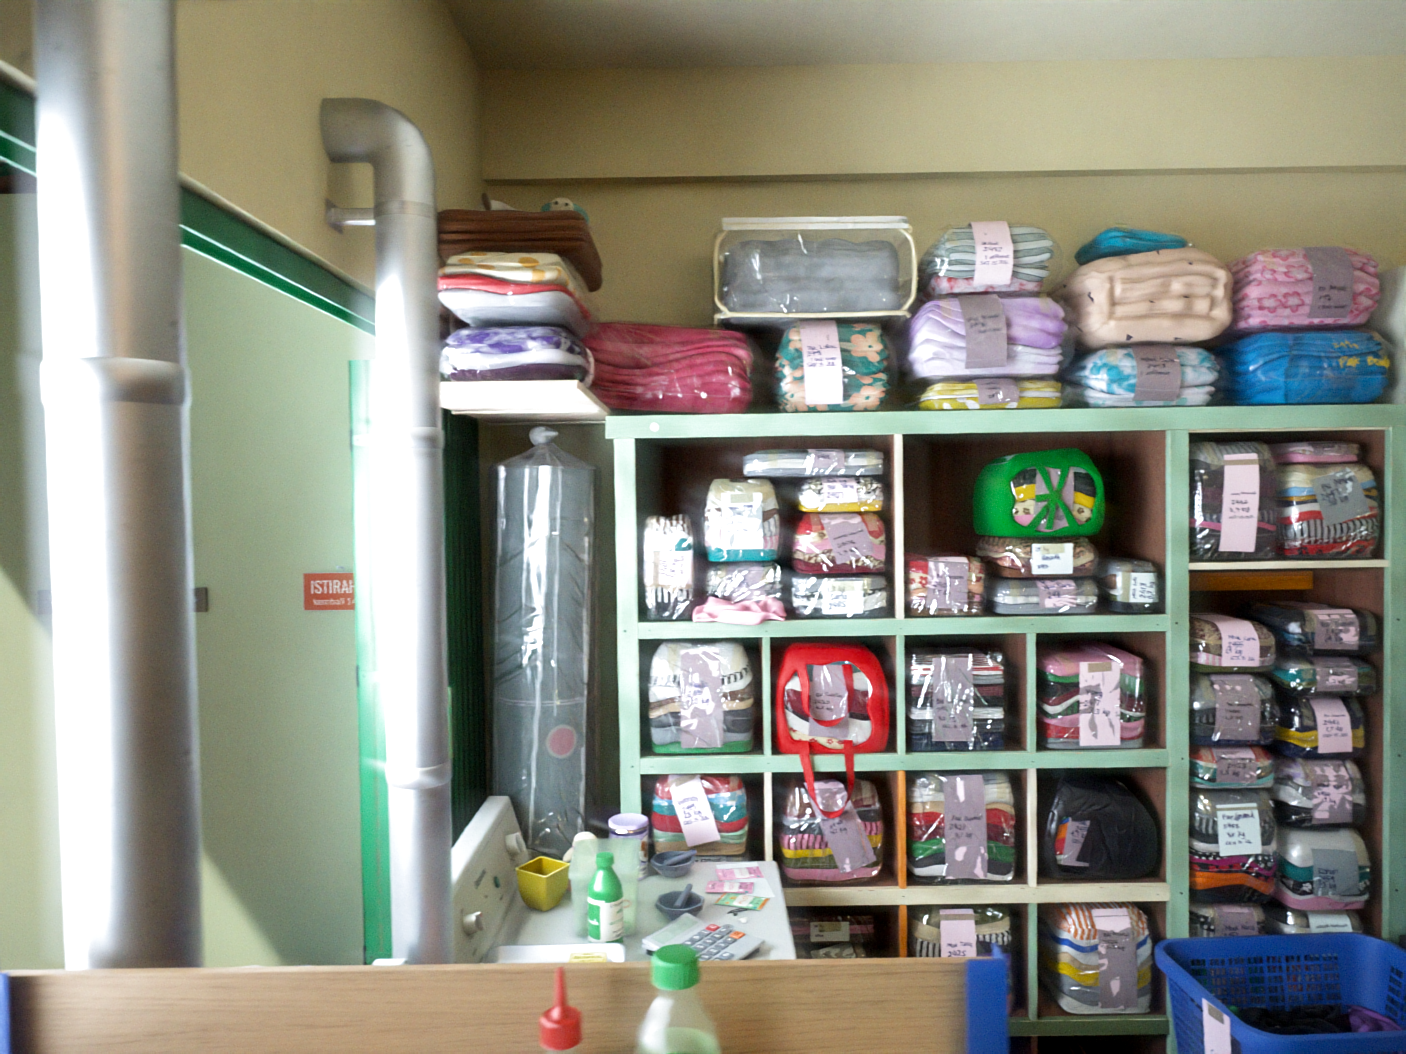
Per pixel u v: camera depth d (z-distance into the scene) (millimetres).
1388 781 2493
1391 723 2487
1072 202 2825
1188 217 2826
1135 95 2757
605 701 2872
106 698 772
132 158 773
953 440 2827
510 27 2509
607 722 2874
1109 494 2831
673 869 2308
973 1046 726
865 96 2758
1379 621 2520
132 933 782
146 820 786
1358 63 2753
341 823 2884
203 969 749
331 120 1572
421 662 1603
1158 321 2439
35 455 2853
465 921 1856
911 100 2758
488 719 2834
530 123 2762
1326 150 2760
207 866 2889
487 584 2822
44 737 2878
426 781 1608
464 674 2622
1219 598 2839
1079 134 2760
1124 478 2733
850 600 2492
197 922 830
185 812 815
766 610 2530
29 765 2881
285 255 1483
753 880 2308
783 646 2617
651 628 2485
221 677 2872
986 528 2633
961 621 2483
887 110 2759
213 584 2864
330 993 744
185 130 1156
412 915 1611
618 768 2878
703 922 2030
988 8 2448
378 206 1588
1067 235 2828
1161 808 2542
